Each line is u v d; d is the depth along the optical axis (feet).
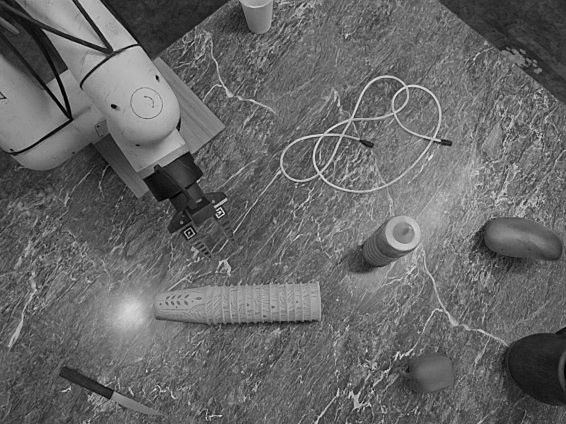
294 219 3.024
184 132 3.190
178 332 2.848
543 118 3.163
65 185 3.150
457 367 2.732
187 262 2.970
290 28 3.439
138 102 1.833
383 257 2.520
